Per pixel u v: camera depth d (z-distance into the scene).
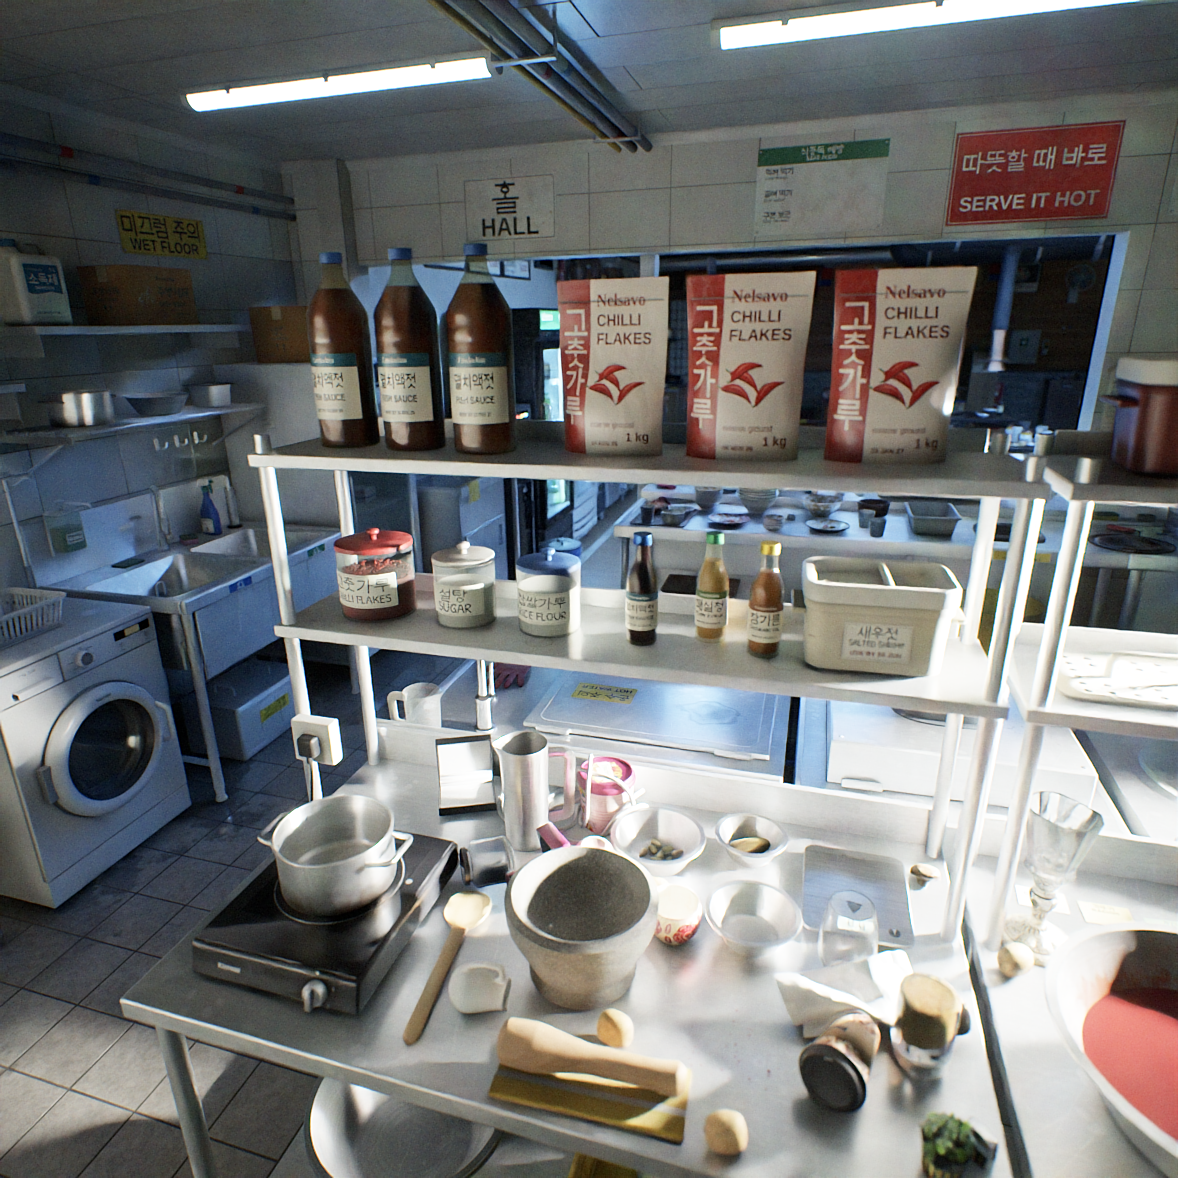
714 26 2.243
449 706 2.003
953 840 1.519
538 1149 1.551
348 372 1.301
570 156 3.758
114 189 3.177
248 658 4.190
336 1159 1.466
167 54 2.445
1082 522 0.974
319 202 4.102
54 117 2.911
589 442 1.230
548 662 1.261
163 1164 1.754
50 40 2.311
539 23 2.248
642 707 1.945
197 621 2.883
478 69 2.480
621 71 2.694
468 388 1.211
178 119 3.201
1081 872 1.366
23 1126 1.843
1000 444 1.164
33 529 2.943
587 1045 0.996
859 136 3.385
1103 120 3.124
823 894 1.299
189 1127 1.246
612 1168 1.500
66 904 2.556
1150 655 1.103
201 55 2.461
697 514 3.732
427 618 1.428
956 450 1.203
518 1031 1.001
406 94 2.914
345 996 1.094
